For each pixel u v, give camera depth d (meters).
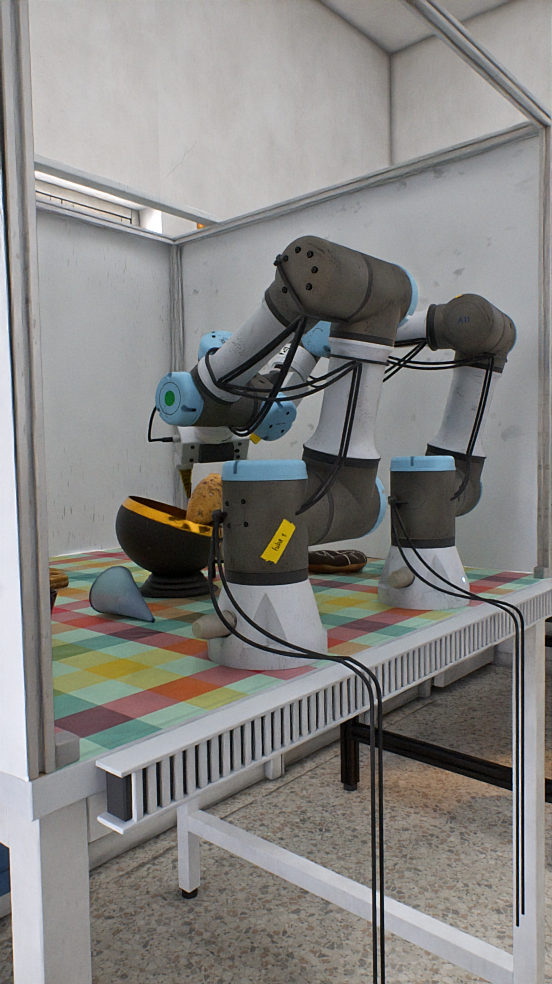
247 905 1.756
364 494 0.801
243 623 0.701
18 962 0.506
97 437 1.607
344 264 0.688
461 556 1.306
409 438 1.371
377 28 3.678
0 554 0.468
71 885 0.501
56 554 1.533
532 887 1.189
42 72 2.352
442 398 1.314
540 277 1.157
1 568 0.468
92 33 2.493
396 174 1.321
